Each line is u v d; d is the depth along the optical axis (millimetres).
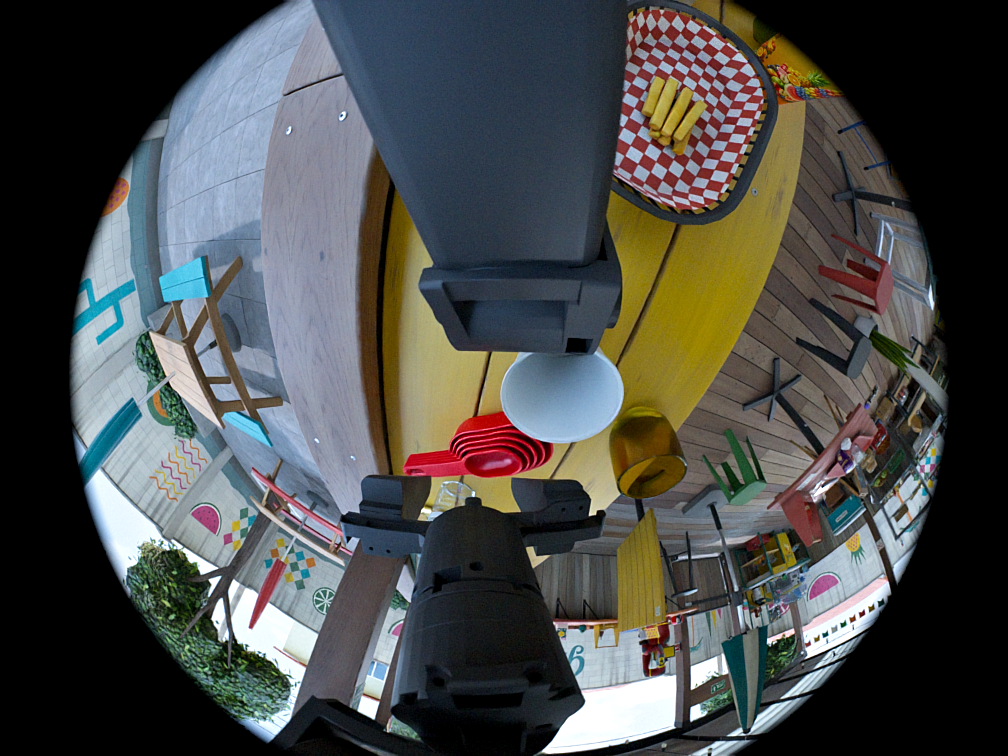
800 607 2207
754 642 570
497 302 92
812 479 624
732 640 712
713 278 191
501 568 82
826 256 640
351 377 252
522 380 208
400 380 308
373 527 127
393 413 343
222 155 635
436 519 126
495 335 102
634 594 1118
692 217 135
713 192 129
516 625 54
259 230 1046
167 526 1305
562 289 72
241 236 1061
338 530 2493
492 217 54
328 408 288
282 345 244
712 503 1789
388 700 856
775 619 1370
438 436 353
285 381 278
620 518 2128
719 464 1612
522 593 71
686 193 148
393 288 244
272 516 2375
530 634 51
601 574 2453
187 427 2046
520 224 56
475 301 93
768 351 1069
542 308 91
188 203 791
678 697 939
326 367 250
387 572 561
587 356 230
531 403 203
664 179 152
